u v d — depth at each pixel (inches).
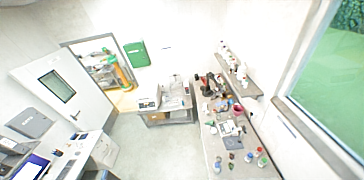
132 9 72.07
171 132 103.42
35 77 65.50
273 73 39.65
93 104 101.28
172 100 99.76
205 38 82.70
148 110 95.88
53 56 76.46
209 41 83.99
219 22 76.41
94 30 79.58
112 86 171.63
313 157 29.92
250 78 54.79
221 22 76.41
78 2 69.93
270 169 43.23
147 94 91.53
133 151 96.42
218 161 48.40
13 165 51.65
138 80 105.58
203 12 72.97
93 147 74.12
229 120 58.96
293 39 30.53
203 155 83.97
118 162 91.72
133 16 74.39
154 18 75.06
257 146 49.96
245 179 42.27
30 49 71.09
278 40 35.45
